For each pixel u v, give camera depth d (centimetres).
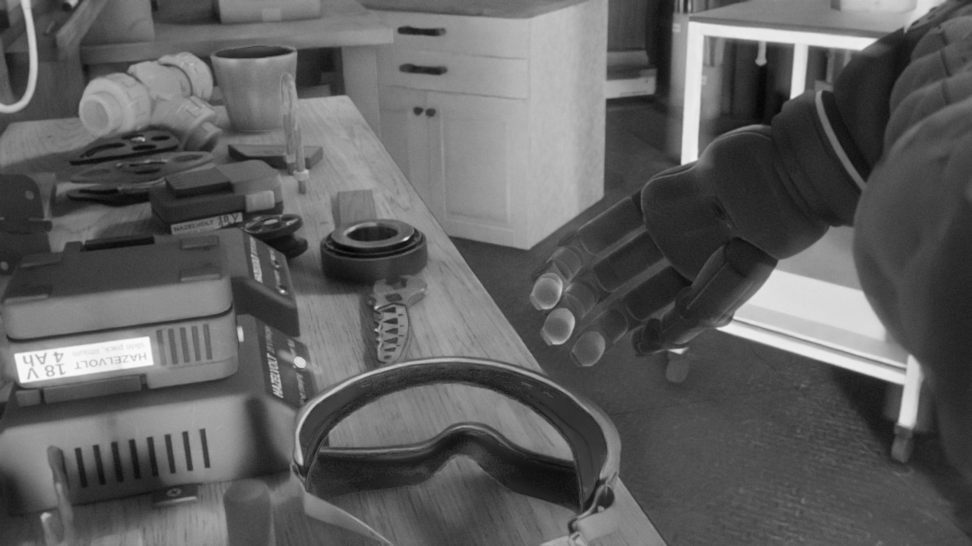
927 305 17.0
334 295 78.5
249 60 123.2
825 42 198.2
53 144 125.3
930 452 216.2
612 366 257.0
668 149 447.6
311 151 113.0
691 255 52.5
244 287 69.1
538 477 53.3
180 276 52.8
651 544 48.8
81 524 51.6
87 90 109.4
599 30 357.2
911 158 23.7
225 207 93.3
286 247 84.2
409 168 350.2
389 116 347.4
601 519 46.0
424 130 341.7
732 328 232.0
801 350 221.5
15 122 142.2
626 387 246.5
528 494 52.6
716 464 214.2
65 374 52.3
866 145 42.6
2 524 51.8
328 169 111.4
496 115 325.8
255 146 115.8
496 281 311.5
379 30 234.4
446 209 348.4
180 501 52.8
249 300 69.5
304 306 76.6
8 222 82.1
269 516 43.2
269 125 127.9
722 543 189.4
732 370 253.2
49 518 38.0
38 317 50.9
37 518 52.2
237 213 94.0
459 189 342.1
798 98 45.4
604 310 56.0
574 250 54.5
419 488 53.8
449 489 53.6
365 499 53.0
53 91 178.7
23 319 50.7
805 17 208.4
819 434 224.1
